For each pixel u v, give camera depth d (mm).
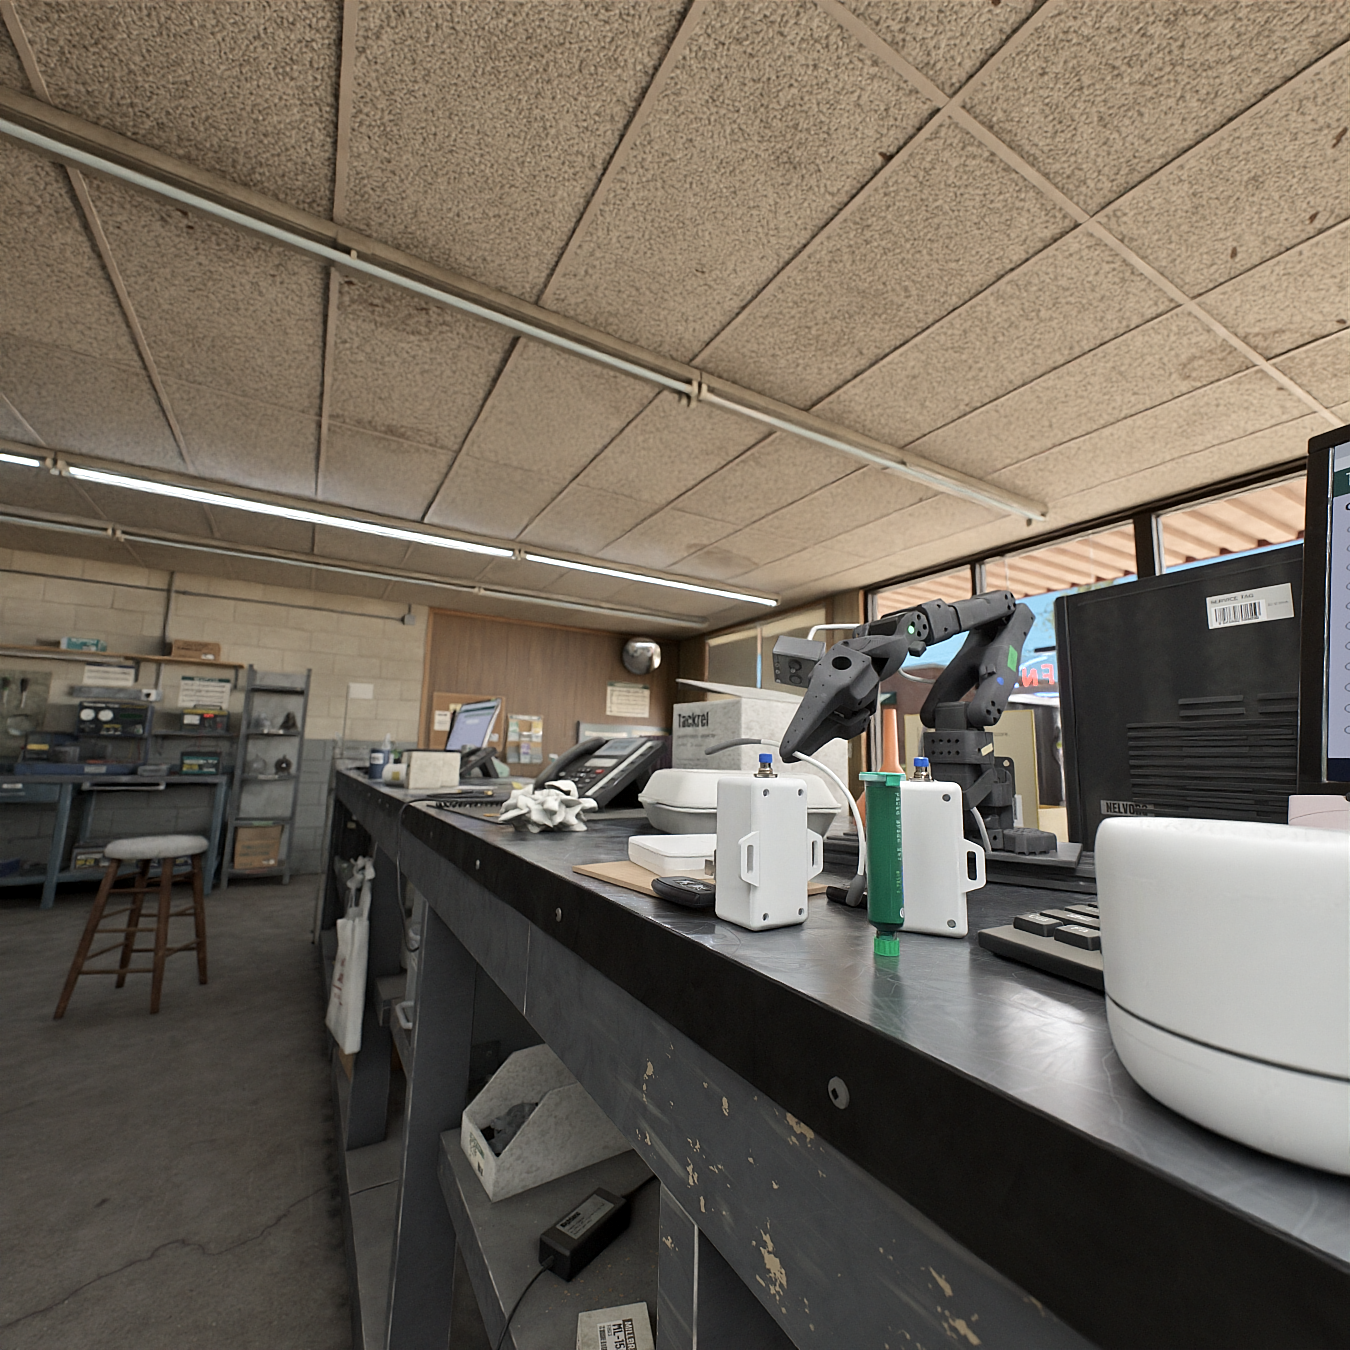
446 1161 963
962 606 549
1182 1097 178
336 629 6154
